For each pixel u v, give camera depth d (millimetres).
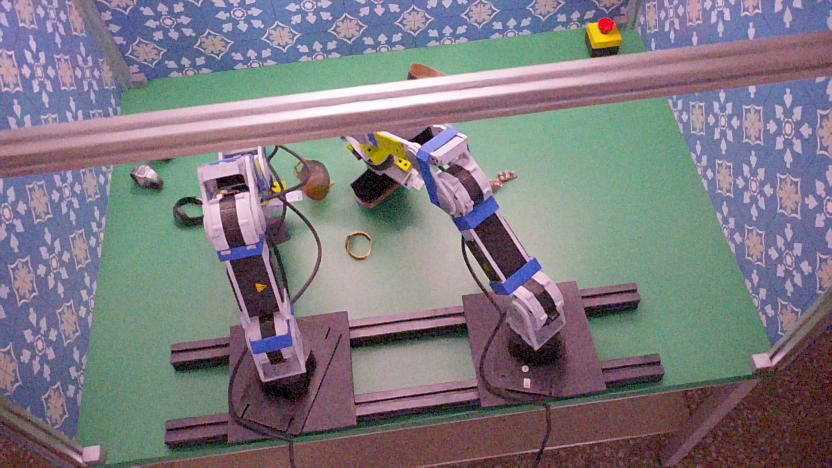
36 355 1211
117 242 1540
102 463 1278
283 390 1268
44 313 1256
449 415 1307
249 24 1699
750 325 1380
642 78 607
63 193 1388
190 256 1513
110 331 1425
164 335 1416
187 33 1698
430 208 1557
